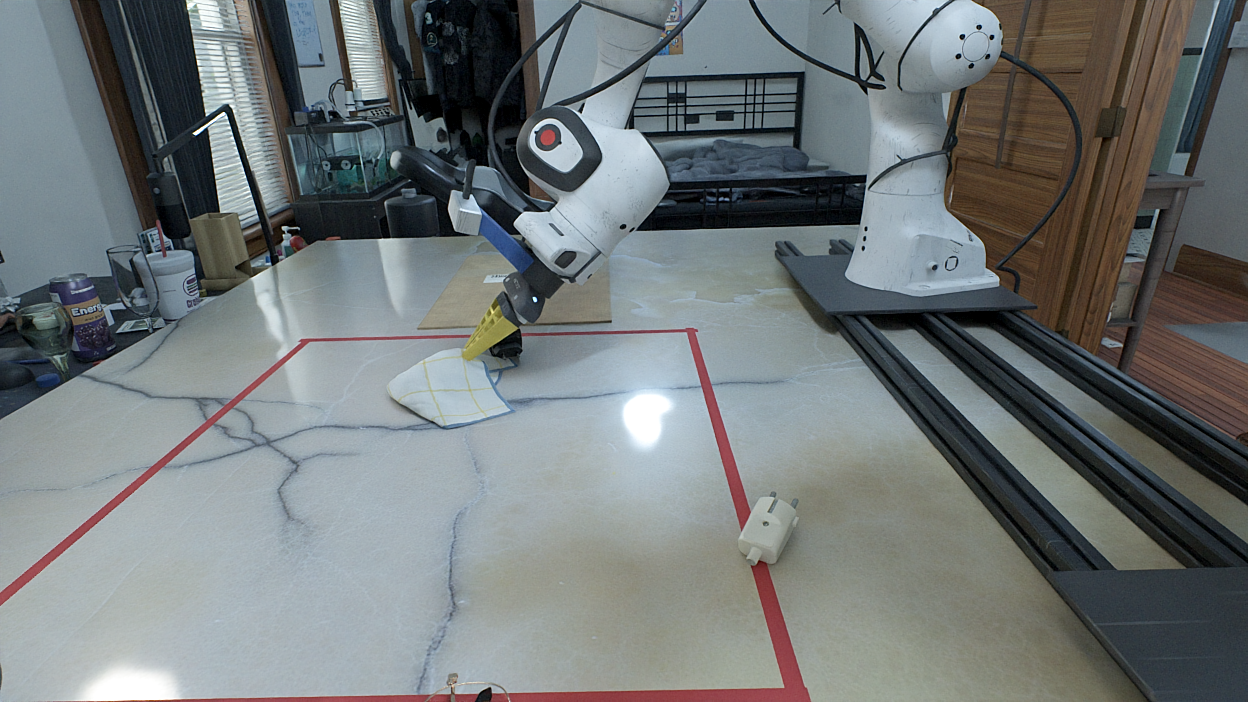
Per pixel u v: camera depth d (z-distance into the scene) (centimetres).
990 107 265.6
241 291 120.2
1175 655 37.4
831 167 475.5
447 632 45.2
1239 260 349.3
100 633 46.0
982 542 52.0
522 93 548.5
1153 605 40.9
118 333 135.5
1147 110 208.1
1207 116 362.6
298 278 127.0
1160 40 200.1
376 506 58.7
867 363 82.3
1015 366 81.4
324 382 83.0
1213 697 34.9
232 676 42.3
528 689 40.8
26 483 63.8
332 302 112.7
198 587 49.9
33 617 47.6
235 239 161.9
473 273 125.3
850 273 103.6
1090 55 211.6
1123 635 38.8
